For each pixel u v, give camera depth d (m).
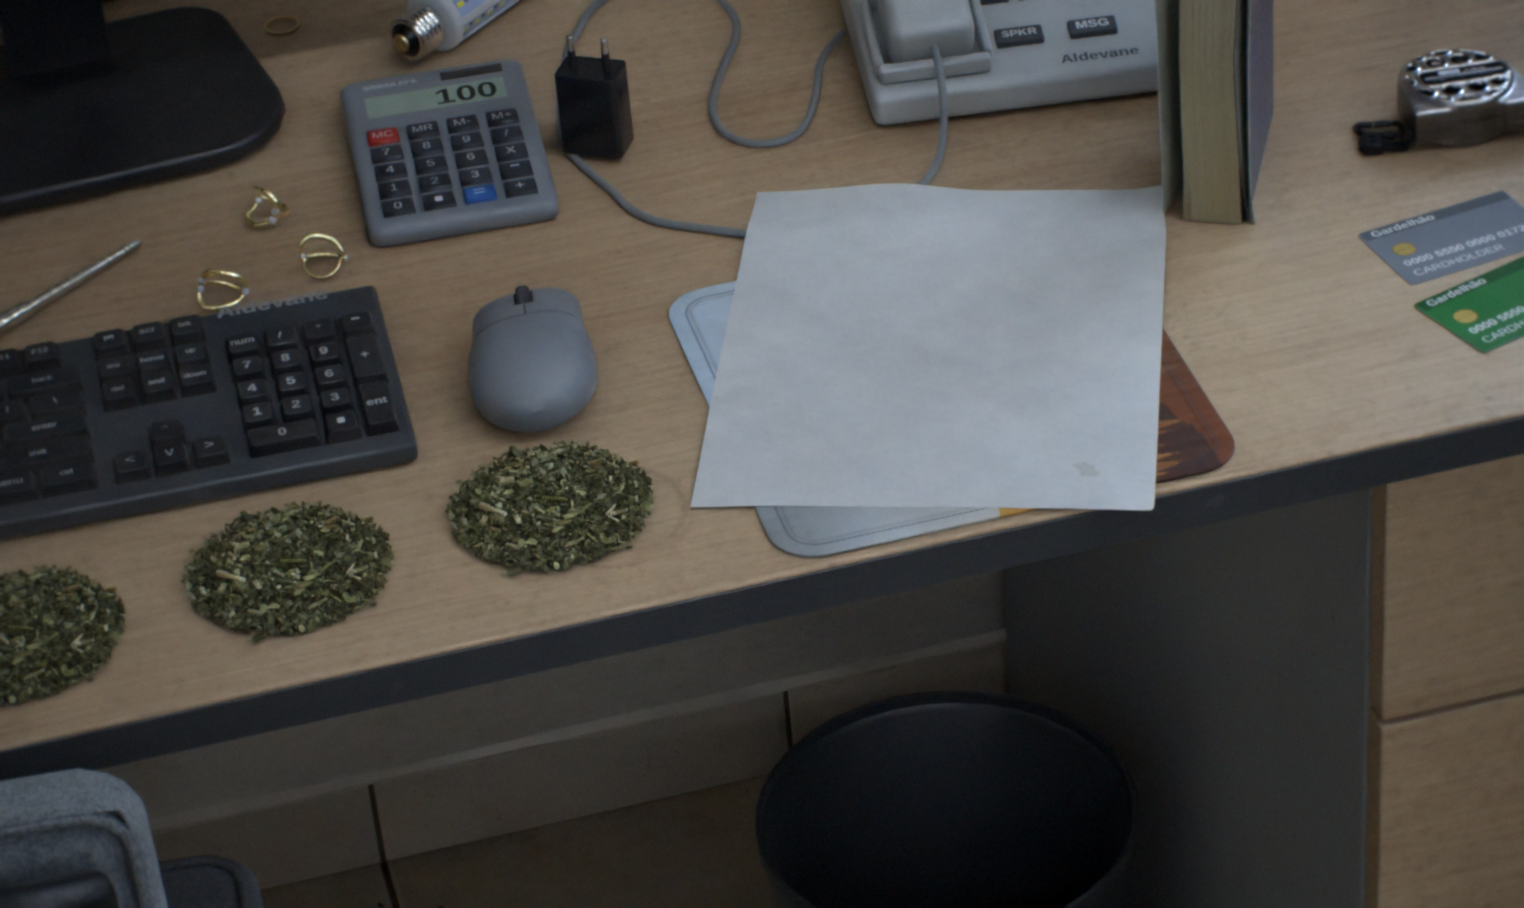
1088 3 2.170
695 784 2.861
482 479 1.893
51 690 1.795
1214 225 2.040
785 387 1.946
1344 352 1.940
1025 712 2.485
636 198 2.103
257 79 2.205
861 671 2.845
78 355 1.983
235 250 2.090
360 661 1.799
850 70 2.195
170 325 1.989
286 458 1.911
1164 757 2.471
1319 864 2.190
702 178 2.114
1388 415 1.894
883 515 1.856
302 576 1.843
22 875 1.514
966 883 2.567
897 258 2.032
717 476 1.891
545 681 2.783
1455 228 2.020
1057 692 2.716
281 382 1.947
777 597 1.833
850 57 2.206
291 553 1.860
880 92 2.129
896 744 2.507
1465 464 1.896
